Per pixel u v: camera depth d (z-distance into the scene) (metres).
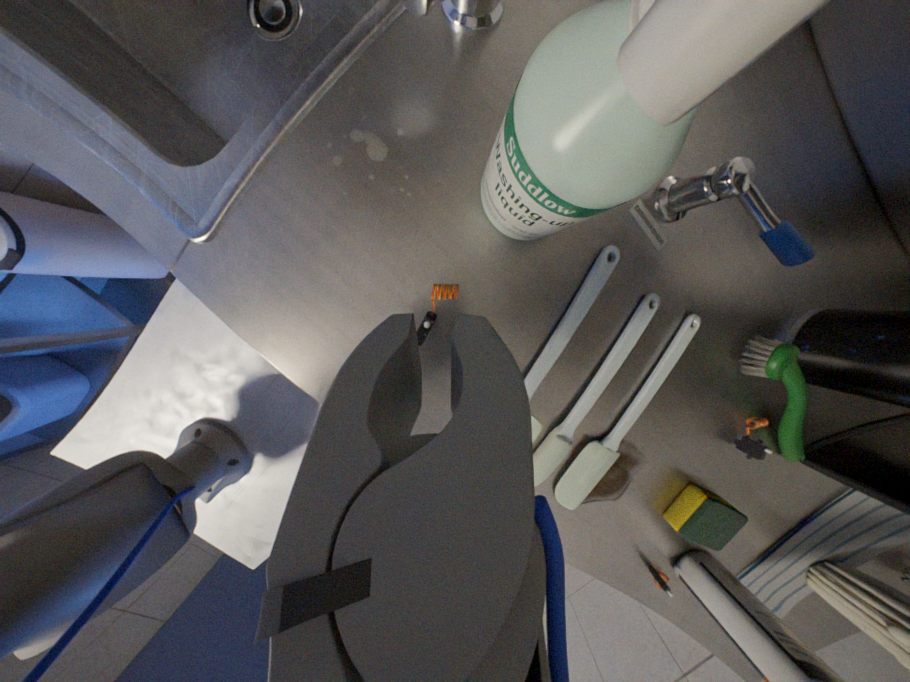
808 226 0.201
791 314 0.219
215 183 0.158
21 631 0.130
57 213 0.616
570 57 0.063
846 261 0.212
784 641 0.207
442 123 0.165
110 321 0.787
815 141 0.186
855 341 0.183
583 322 0.201
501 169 0.115
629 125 0.063
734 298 0.209
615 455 0.220
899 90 0.167
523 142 0.087
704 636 0.326
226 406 0.261
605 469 0.224
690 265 0.199
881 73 0.166
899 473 0.220
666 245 0.194
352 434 0.064
